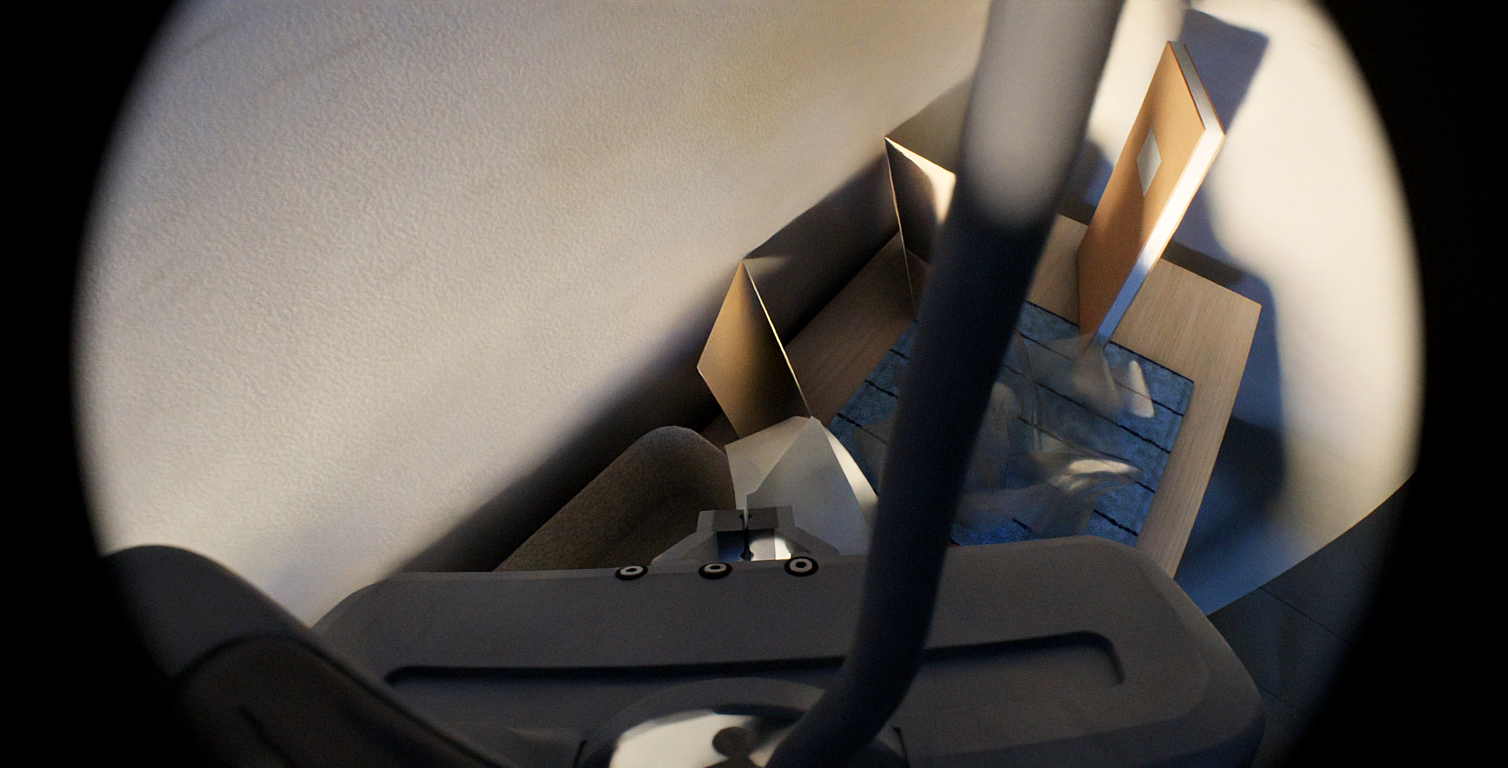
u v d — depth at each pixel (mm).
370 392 256
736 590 134
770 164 419
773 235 471
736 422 443
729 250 432
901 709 99
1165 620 109
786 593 131
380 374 256
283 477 238
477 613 130
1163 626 107
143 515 191
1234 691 88
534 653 116
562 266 312
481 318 287
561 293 321
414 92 209
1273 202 547
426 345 269
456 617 128
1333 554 1146
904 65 505
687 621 124
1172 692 91
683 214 370
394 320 249
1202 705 86
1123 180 510
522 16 227
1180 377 513
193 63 147
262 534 241
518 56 235
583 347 357
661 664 112
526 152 262
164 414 186
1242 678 91
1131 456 468
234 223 180
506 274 286
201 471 206
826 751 53
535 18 232
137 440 180
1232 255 611
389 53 195
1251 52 478
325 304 221
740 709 83
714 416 548
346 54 184
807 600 128
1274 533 790
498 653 116
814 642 115
